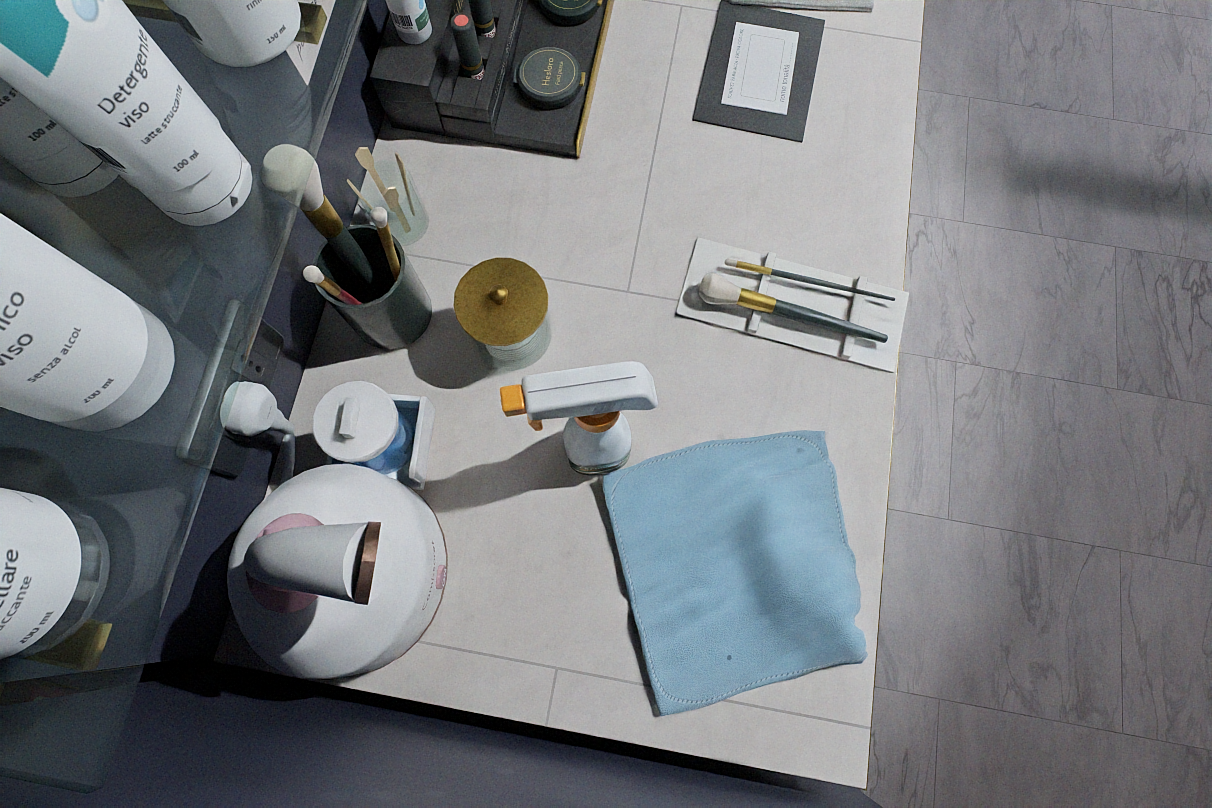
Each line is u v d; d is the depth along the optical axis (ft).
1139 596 4.379
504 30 2.182
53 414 0.733
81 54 0.643
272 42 0.931
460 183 2.215
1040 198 5.130
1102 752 4.138
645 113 2.290
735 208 2.199
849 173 2.236
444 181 2.217
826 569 1.791
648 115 2.288
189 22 0.879
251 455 1.851
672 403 2.027
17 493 0.704
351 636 1.462
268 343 1.788
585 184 2.218
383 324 1.880
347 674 1.567
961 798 4.066
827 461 1.964
